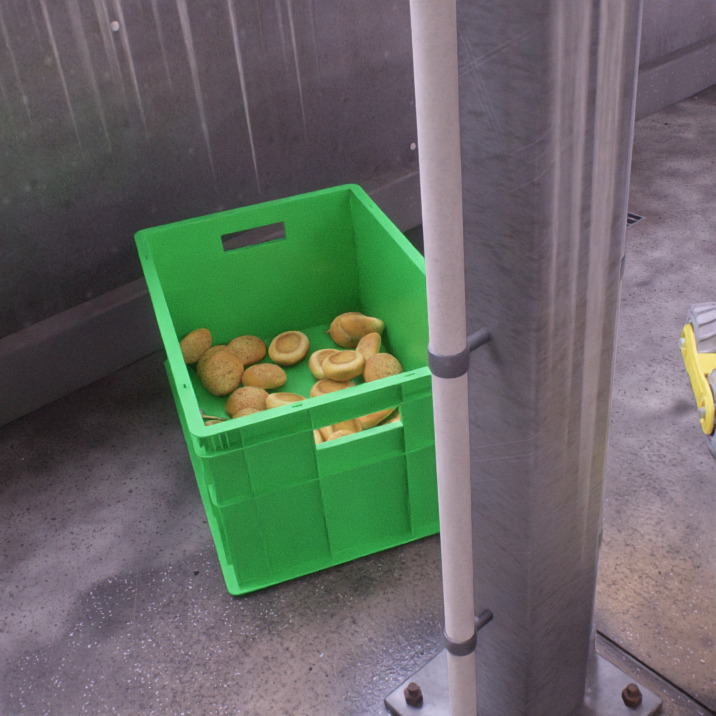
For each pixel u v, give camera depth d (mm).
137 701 1046
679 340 1440
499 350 680
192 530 1276
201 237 1515
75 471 1407
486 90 576
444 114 549
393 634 1095
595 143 598
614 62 578
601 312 687
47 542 1280
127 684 1067
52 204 1481
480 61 569
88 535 1285
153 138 1557
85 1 1389
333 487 1140
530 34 530
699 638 1049
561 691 927
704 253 1804
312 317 1668
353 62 1781
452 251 602
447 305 624
